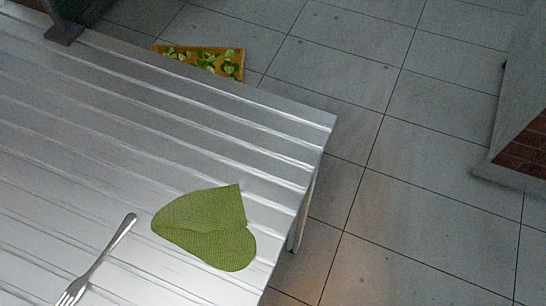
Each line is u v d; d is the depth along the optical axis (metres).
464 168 1.633
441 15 2.109
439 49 1.981
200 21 2.075
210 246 0.616
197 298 0.593
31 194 0.665
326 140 0.726
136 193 0.667
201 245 0.616
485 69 1.914
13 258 0.610
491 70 1.911
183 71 0.810
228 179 0.682
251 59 1.941
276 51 1.971
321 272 1.408
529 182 1.525
